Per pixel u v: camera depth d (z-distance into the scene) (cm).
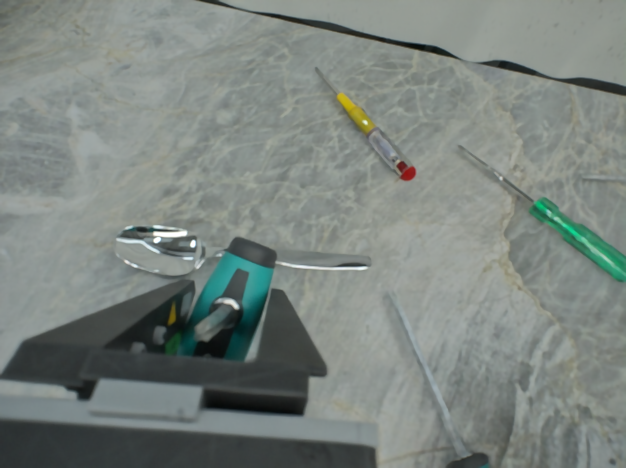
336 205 34.9
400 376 27.8
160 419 8.4
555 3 41.4
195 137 37.5
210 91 40.9
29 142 35.6
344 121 40.3
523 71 64.0
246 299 17.6
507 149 40.2
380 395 27.0
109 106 38.7
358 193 35.8
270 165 36.6
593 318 31.3
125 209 32.8
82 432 8.1
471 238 34.3
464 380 28.0
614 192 38.4
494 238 34.5
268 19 48.3
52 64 41.0
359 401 26.7
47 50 42.0
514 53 47.1
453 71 46.1
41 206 32.3
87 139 36.3
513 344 29.7
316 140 38.7
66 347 9.4
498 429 26.6
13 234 30.8
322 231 33.4
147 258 29.9
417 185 36.8
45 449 7.8
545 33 44.1
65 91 39.2
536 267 33.3
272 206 34.2
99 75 40.8
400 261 32.5
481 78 45.8
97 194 33.4
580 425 27.1
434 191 36.6
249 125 38.9
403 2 44.4
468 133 41.0
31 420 8.2
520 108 43.7
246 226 33.0
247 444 8.4
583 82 136.1
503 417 27.0
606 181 39.1
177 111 39.1
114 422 8.4
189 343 17.3
